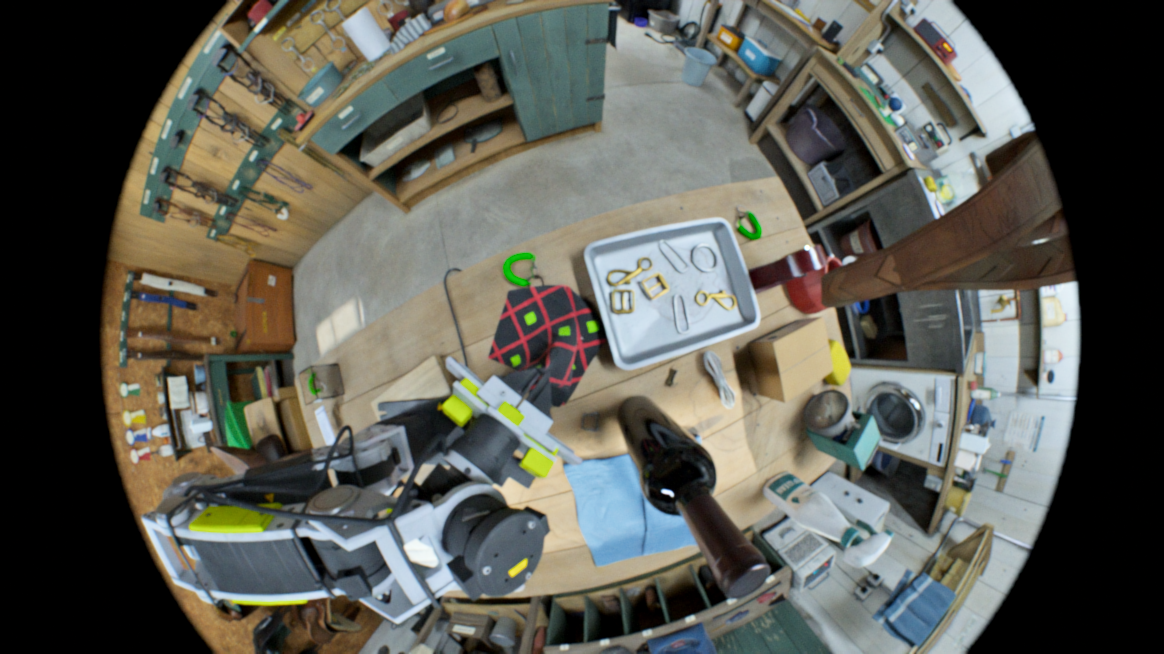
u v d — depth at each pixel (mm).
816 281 305
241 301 683
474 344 368
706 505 117
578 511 351
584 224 375
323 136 429
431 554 338
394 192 1064
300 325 1176
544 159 1209
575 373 362
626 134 1217
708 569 995
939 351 405
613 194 1198
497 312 370
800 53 602
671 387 365
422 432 303
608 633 885
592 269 338
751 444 360
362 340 369
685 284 367
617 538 350
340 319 1176
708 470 151
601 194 1198
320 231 1148
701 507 118
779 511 1119
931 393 449
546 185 1199
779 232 377
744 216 362
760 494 355
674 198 377
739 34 777
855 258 869
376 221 1202
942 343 385
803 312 366
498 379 244
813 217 1044
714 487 149
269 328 897
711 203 377
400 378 365
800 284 334
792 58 684
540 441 225
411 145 804
